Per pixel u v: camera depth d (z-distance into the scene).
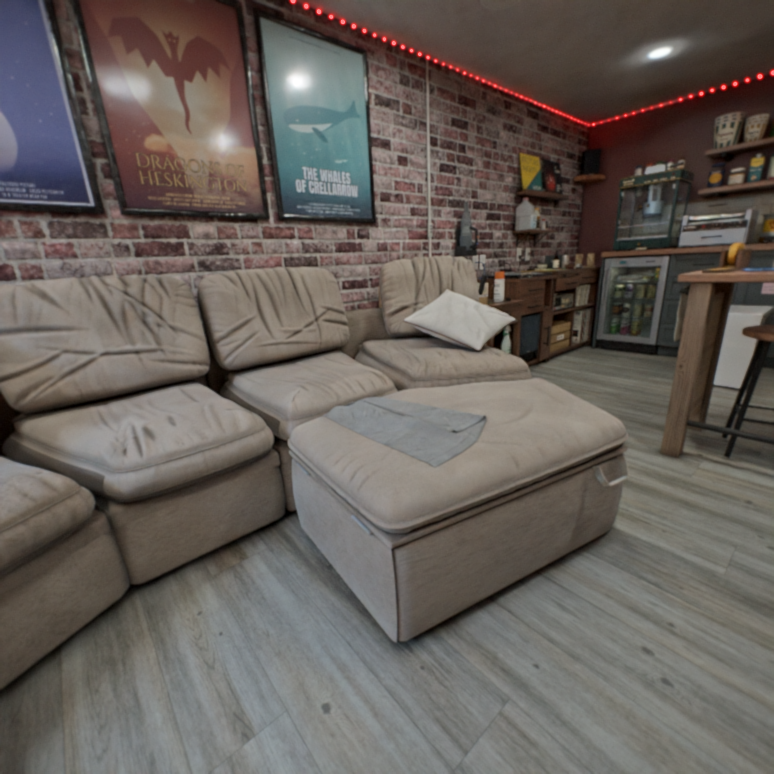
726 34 2.378
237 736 0.776
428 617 0.913
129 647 0.975
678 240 3.388
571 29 2.243
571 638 0.941
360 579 0.961
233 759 0.740
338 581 1.147
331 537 1.063
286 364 1.884
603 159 3.896
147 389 1.687
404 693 0.839
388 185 2.464
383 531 0.841
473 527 0.914
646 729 0.754
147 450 1.044
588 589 1.076
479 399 1.315
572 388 2.714
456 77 2.656
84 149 1.485
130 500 1.038
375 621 1.012
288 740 0.765
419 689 0.845
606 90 3.104
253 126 1.862
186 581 1.176
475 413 1.196
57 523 0.877
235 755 0.746
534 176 3.407
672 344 3.315
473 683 0.851
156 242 1.715
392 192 2.500
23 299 1.256
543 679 0.852
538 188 3.450
